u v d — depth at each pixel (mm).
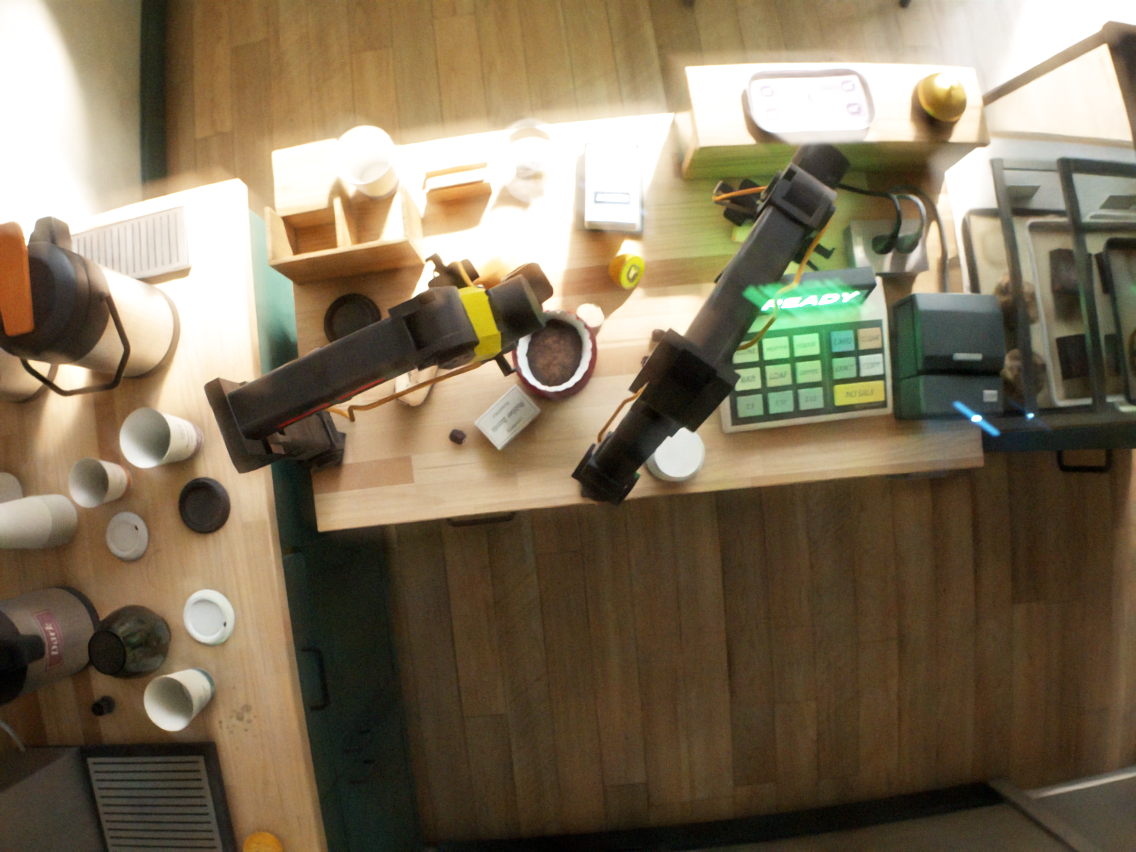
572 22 1959
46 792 1156
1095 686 2031
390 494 1209
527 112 1999
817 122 949
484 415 1155
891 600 2061
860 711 2100
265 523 1230
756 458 1159
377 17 1997
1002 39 1845
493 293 788
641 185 1118
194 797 1256
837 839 1959
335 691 1537
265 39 2028
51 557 1269
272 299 1370
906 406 1076
